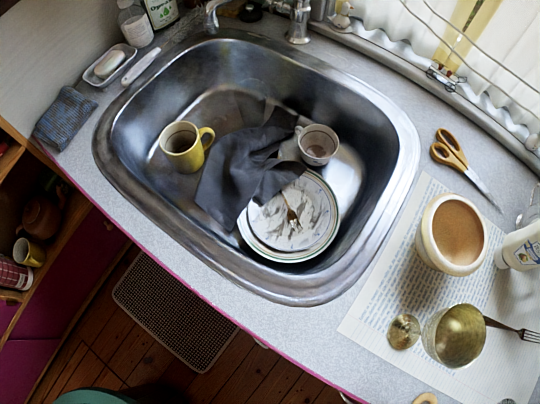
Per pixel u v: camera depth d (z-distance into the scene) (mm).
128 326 1109
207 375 1047
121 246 1124
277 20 586
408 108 497
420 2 423
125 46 540
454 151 452
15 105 420
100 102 508
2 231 666
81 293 1008
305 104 616
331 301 382
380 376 343
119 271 1192
